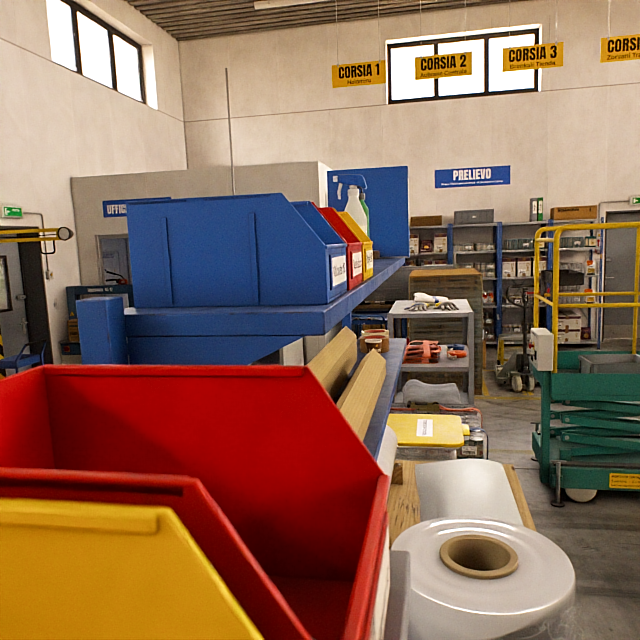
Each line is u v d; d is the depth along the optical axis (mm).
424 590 661
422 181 9507
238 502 322
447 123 9299
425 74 6109
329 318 605
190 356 612
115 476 166
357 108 9538
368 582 210
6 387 303
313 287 636
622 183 8932
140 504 164
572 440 3869
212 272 657
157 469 329
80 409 333
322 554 317
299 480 313
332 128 9664
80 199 6969
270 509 319
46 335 6542
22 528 151
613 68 8724
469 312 3837
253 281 647
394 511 1924
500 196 9306
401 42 9419
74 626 153
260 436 314
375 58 9367
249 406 312
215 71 9906
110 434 332
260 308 625
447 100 9248
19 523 149
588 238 8648
